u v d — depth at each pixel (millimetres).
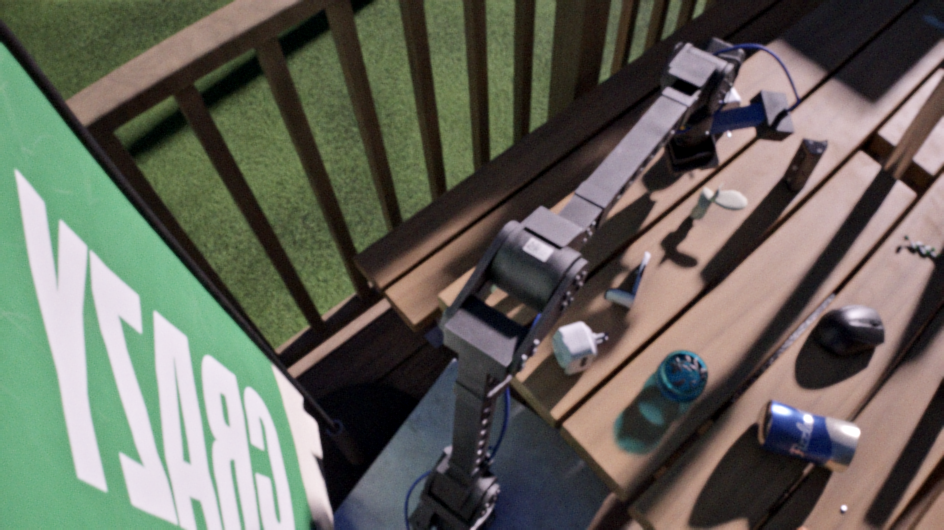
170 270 631
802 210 1036
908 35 1233
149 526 398
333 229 1377
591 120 1525
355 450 1459
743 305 959
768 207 1041
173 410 536
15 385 292
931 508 1070
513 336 593
